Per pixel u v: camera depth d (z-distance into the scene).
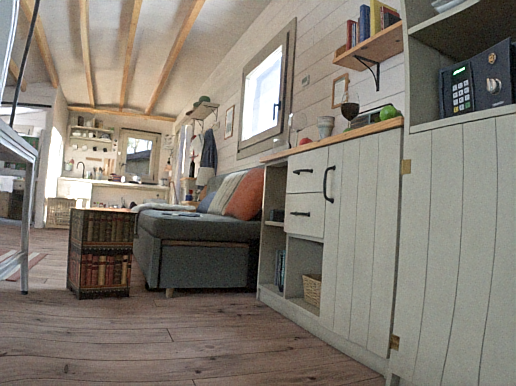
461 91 0.892
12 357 0.896
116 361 1.027
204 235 1.924
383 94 1.704
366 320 1.113
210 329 1.420
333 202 1.334
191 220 1.910
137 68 5.320
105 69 5.215
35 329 1.148
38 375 0.823
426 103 0.997
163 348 1.181
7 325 1.121
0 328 1.084
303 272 1.708
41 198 5.224
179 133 6.972
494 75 0.764
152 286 1.815
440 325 0.800
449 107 0.962
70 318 1.360
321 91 2.235
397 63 1.622
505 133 0.677
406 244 0.937
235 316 1.625
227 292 2.092
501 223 0.677
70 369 0.904
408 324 0.898
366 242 1.148
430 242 0.864
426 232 0.878
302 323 1.527
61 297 1.643
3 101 4.922
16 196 6.387
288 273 1.676
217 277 1.960
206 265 1.935
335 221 1.313
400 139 1.049
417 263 0.896
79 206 6.113
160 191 7.822
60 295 1.676
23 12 3.100
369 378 1.034
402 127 1.061
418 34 0.964
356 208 1.210
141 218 2.534
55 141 5.867
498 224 0.685
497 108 0.701
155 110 7.386
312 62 2.371
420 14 1.013
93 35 4.006
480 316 0.695
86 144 7.281
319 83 2.266
